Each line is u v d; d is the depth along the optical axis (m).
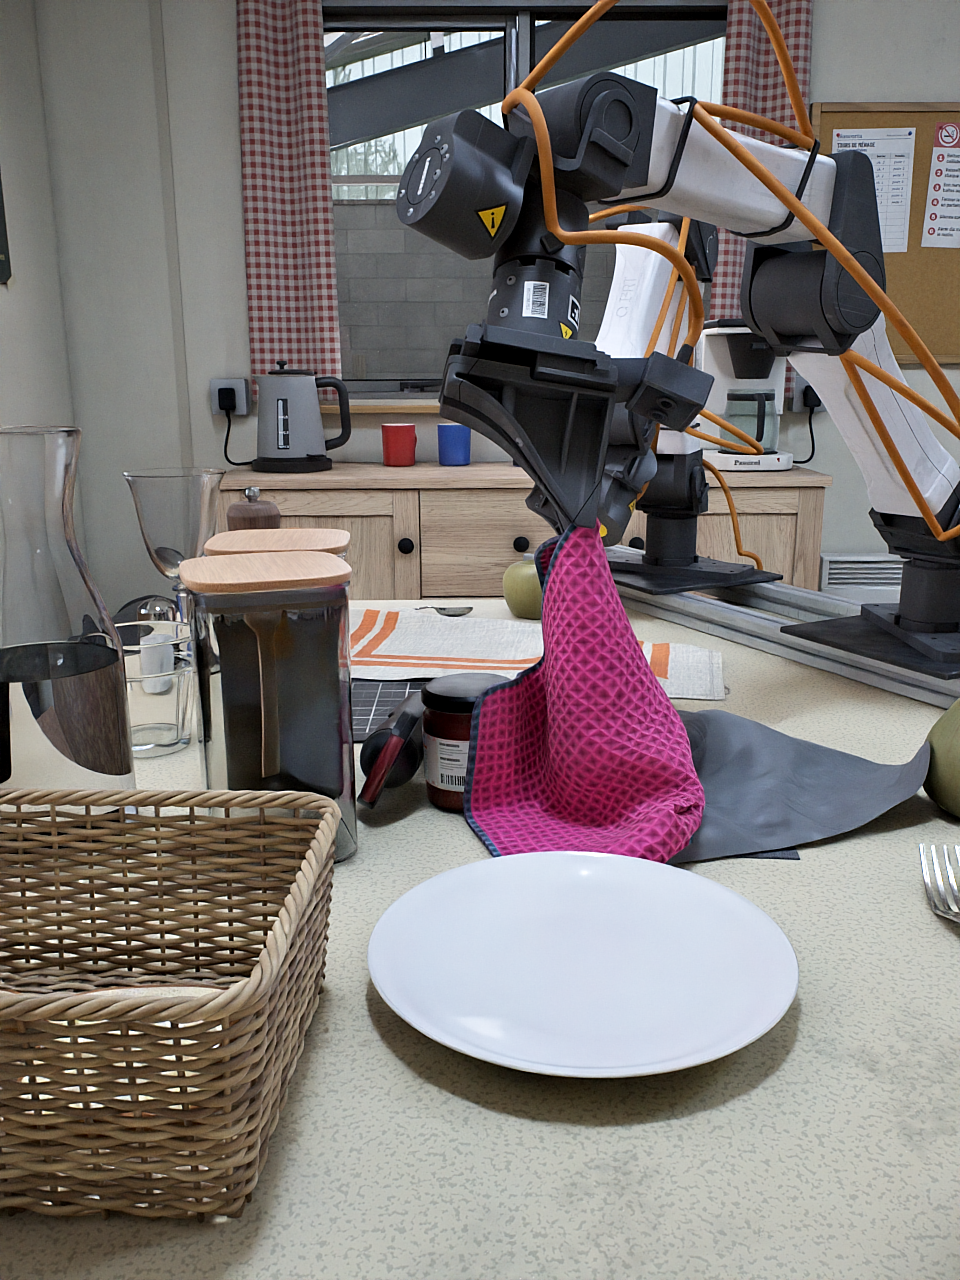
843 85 2.493
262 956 0.362
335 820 0.476
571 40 0.682
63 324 2.598
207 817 0.506
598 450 0.655
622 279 1.151
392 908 0.546
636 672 0.668
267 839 0.504
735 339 2.364
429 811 0.716
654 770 0.659
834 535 2.754
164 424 2.671
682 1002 0.488
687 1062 0.425
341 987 0.513
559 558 0.661
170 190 2.534
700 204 0.733
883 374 0.808
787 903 0.591
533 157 0.648
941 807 0.706
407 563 2.345
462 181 0.615
